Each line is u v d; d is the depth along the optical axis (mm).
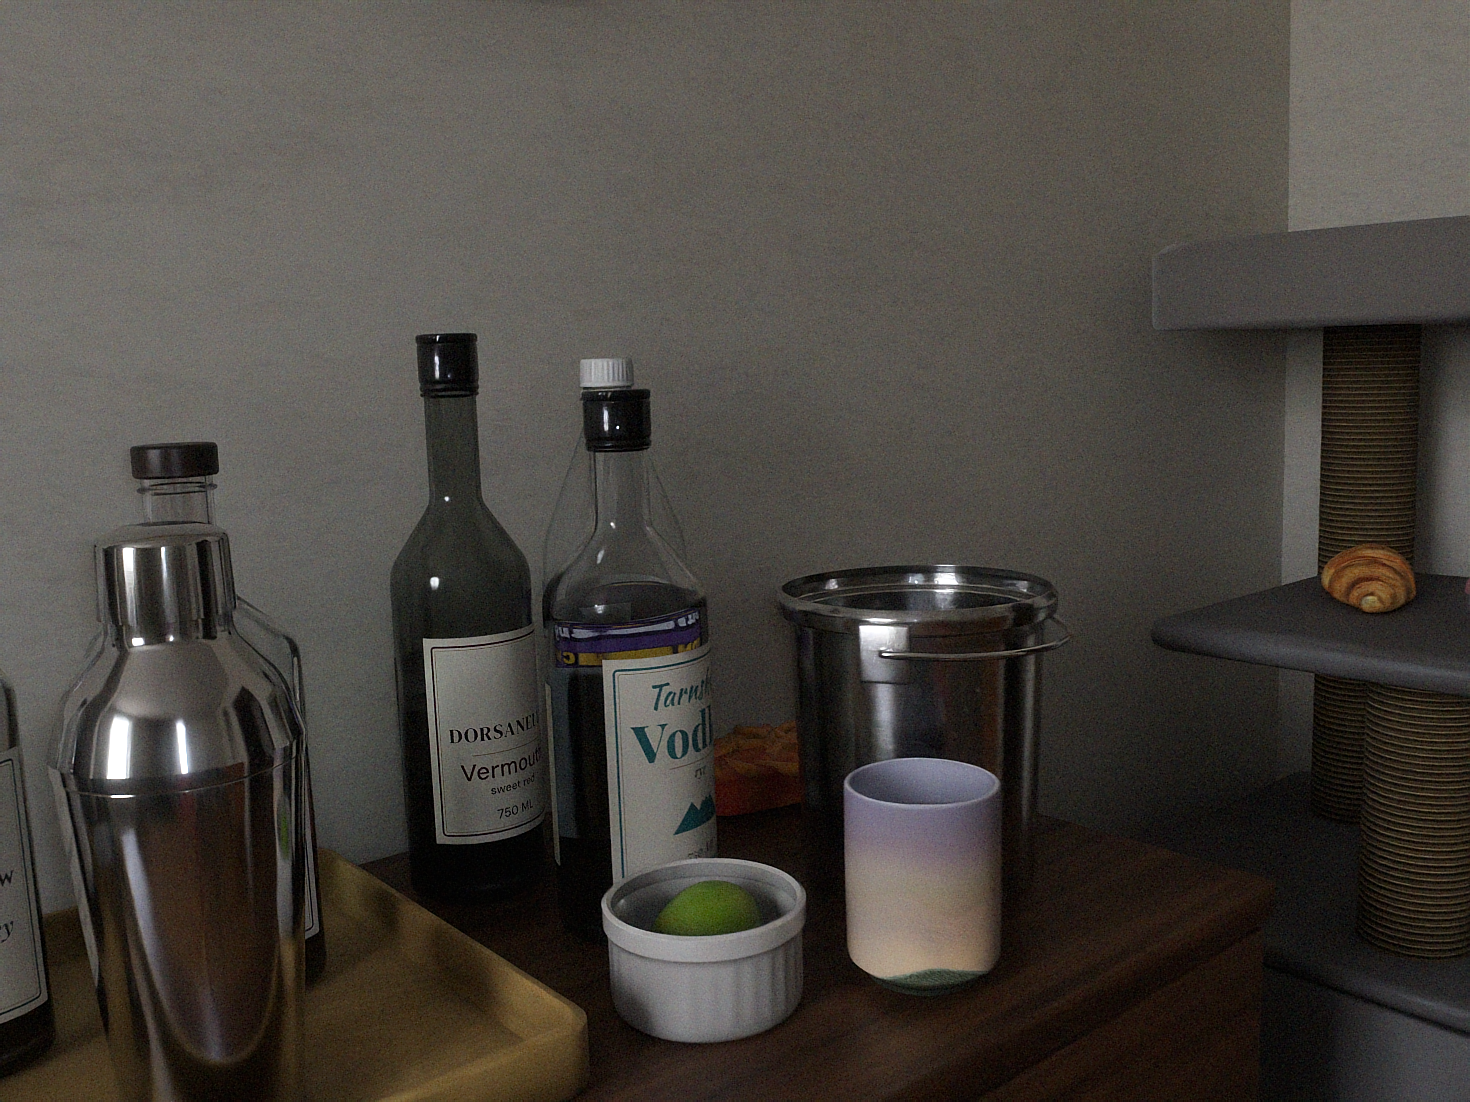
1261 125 1371
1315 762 1279
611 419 619
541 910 683
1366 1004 949
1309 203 1403
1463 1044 896
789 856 747
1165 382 1287
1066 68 1146
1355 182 1363
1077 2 1149
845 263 989
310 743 744
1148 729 1318
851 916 587
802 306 964
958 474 1093
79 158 640
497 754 683
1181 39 1260
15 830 508
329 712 750
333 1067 515
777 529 965
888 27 999
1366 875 994
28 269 630
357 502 751
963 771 612
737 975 537
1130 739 1297
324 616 744
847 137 980
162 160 666
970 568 760
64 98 633
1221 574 1387
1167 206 1266
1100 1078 594
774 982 548
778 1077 514
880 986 587
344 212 732
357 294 741
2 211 620
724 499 930
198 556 434
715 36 891
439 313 775
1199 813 1399
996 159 1093
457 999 570
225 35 681
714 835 654
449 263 776
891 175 1013
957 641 637
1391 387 1187
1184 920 643
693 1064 526
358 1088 499
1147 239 1248
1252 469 1413
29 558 641
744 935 534
